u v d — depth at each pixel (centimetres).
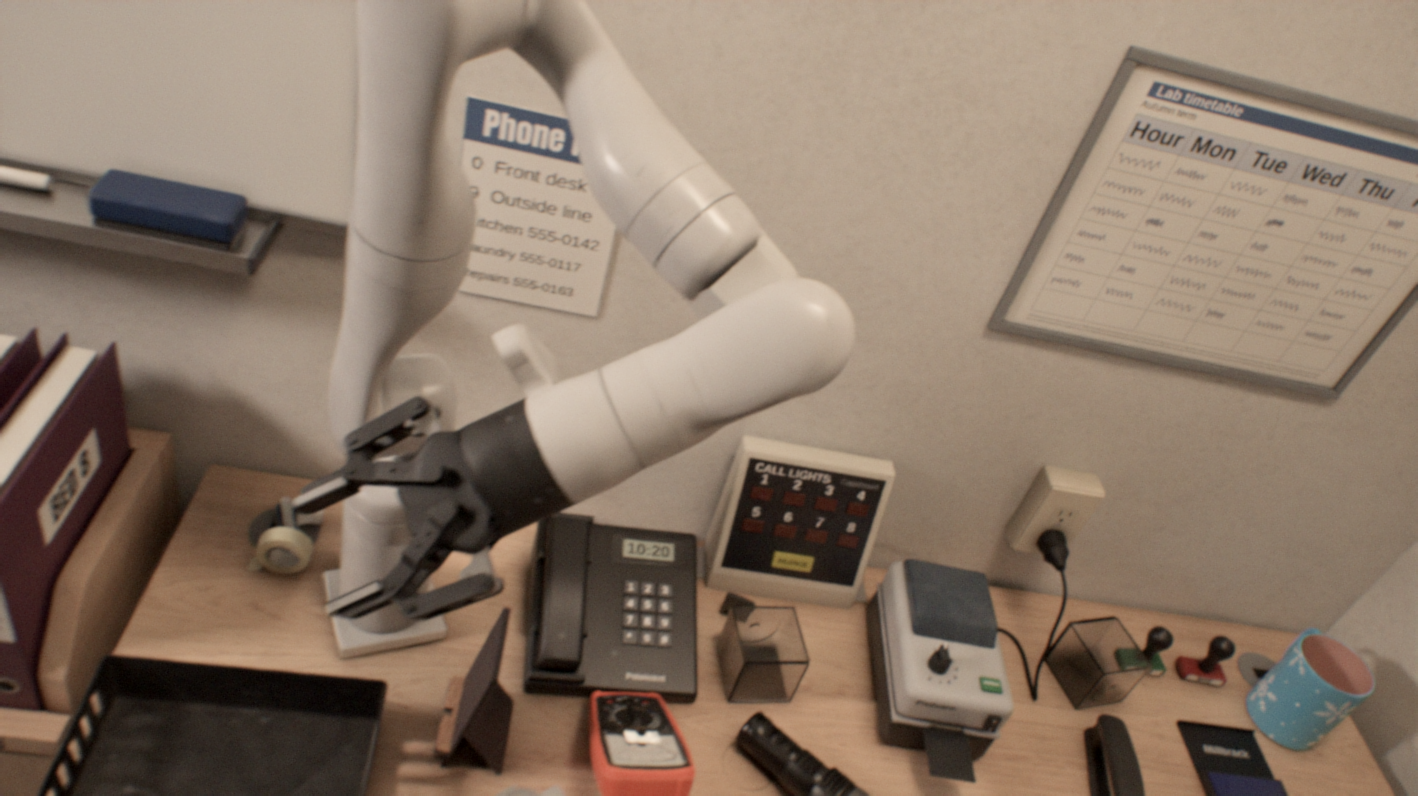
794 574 129.2
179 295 110.5
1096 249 109.7
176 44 92.0
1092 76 97.7
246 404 120.3
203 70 93.6
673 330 115.2
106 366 107.4
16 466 95.1
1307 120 100.9
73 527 106.5
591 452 62.8
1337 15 94.7
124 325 112.8
